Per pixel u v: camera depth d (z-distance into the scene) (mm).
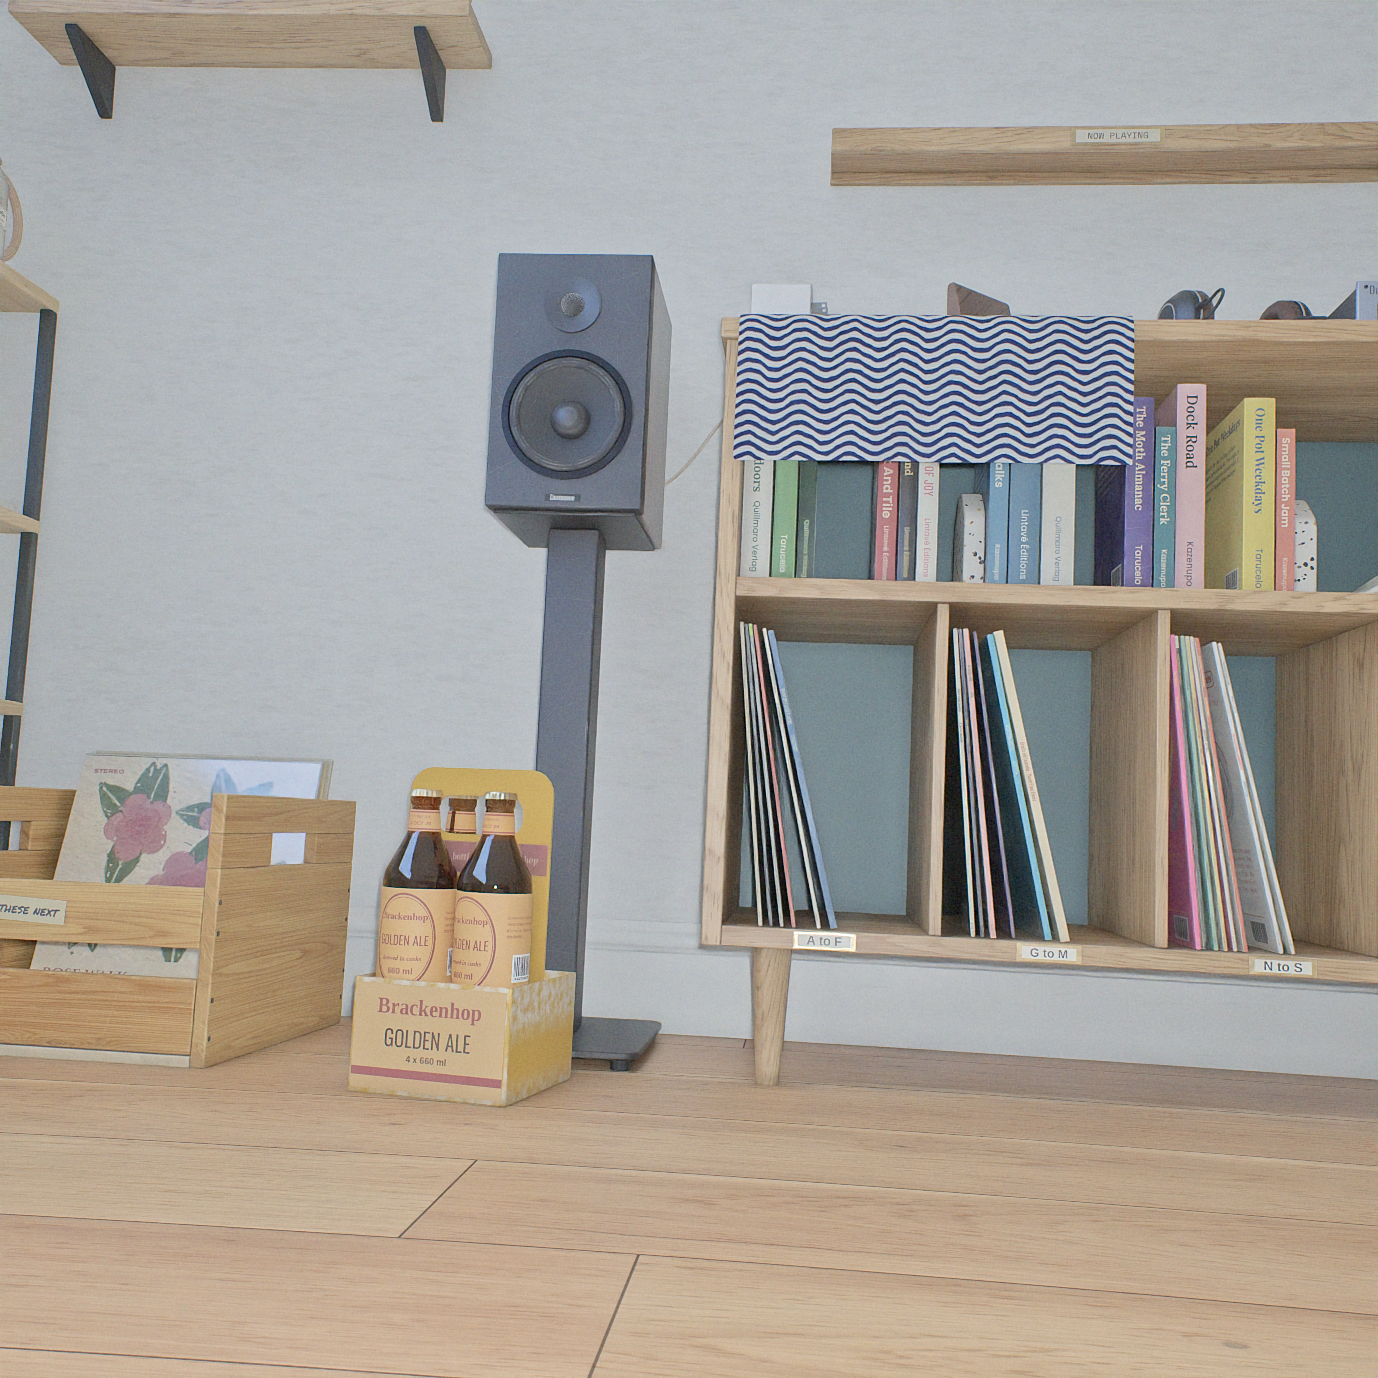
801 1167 1061
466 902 1266
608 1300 750
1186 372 1475
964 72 1804
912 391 1390
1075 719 1695
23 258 1890
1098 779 1632
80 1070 1327
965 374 1387
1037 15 1803
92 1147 1037
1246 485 1420
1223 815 1355
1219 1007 1640
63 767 1811
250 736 1794
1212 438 1540
